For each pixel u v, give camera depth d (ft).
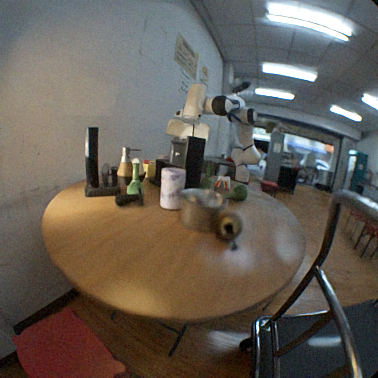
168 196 1.527
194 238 1.142
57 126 1.718
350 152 11.055
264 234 1.237
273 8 2.417
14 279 1.191
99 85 2.117
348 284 2.379
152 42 2.738
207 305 0.599
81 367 0.511
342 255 3.788
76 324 0.924
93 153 1.531
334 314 0.518
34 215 1.627
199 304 0.604
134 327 2.087
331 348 0.636
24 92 1.057
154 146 4.105
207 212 1.165
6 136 1.036
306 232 5.792
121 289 0.633
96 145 1.540
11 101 0.936
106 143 2.682
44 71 1.177
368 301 0.947
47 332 0.678
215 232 1.142
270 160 11.189
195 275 0.789
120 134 2.938
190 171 1.937
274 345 1.018
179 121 2.105
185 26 3.551
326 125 12.508
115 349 1.550
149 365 1.385
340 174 13.484
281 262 0.876
